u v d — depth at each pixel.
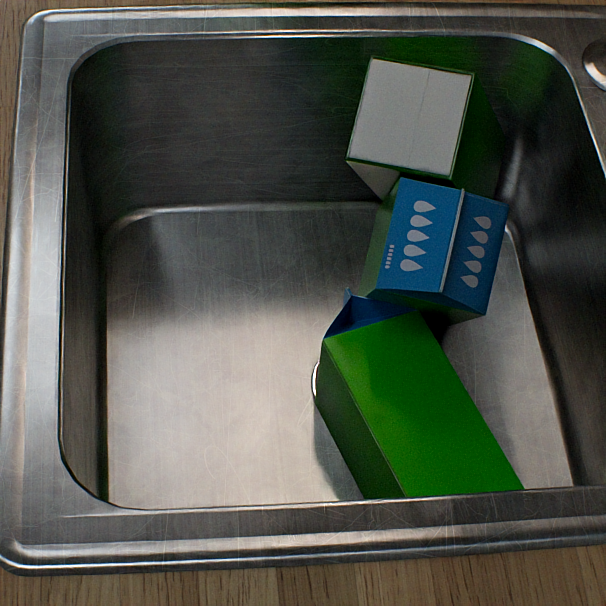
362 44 0.997
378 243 0.933
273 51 0.994
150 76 1.000
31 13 0.989
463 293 0.859
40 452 0.744
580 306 0.962
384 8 1.007
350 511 0.732
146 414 0.972
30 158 0.887
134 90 1.007
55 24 0.978
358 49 1.000
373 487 0.909
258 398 0.987
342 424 0.936
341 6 1.006
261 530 0.721
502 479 0.864
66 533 0.713
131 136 1.039
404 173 0.890
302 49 0.995
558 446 0.974
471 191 0.942
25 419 0.757
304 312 1.040
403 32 0.994
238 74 1.007
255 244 1.081
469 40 1.002
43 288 0.818
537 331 1.041
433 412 0.894
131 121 1.028
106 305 1.033
